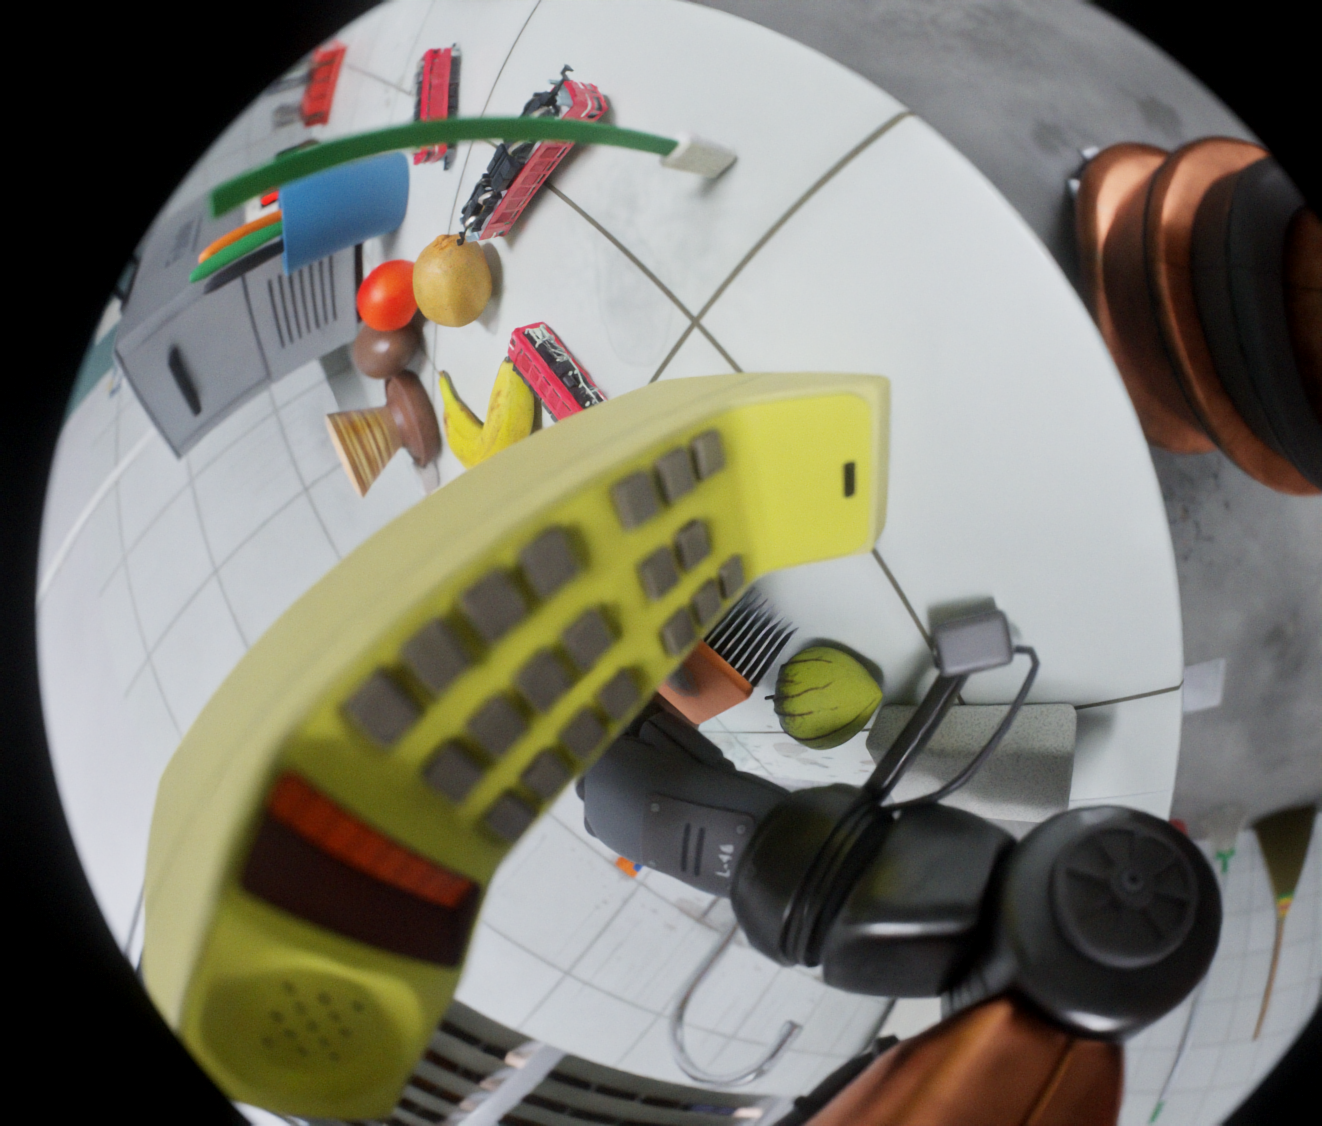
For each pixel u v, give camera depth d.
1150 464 0.064
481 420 0.233
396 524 0.069
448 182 0.096
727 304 0.105
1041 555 0.100
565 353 0.149
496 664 0.054
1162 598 0.078
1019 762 0.120
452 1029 0.844
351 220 0.086
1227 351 0.101
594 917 0.461
